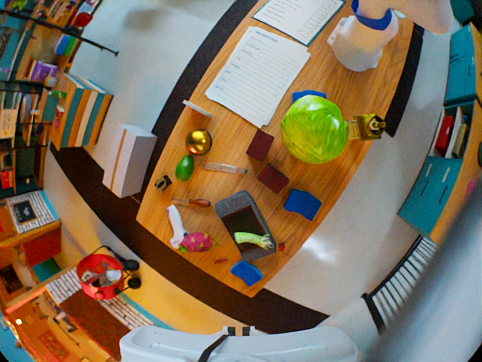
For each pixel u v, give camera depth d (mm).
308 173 521
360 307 1448
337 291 1484
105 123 1774
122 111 1699
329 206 520
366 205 1341
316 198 517
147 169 1706
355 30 300
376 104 446
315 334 113
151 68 1570
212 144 567
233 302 1733
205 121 562
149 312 2115
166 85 1559
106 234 2012
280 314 1645
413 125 1141
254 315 1711
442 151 952
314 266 1502
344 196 1377
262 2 465
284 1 446
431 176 953
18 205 1658
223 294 1739
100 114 1651
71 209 2181
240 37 502
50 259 2769
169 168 608
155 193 634
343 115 477
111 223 1946
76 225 2206
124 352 66
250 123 536
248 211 534
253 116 527
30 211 1854
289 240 558
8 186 1533
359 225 1373
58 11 653
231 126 548
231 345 109
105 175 1483
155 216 649
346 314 1493
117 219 1906
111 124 1753
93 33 1706
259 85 511
